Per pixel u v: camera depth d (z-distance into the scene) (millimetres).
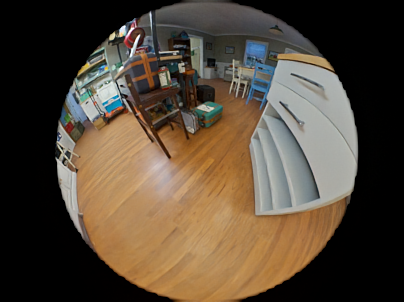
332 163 122
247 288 190
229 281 266
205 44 2723
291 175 333
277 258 325
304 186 291
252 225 535
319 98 155
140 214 560
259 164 720
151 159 902
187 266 354
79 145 1069
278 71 374
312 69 139
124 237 409
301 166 359
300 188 289
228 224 554
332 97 99
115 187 670
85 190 555
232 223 557
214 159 914
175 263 360
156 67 459
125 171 793
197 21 1281
